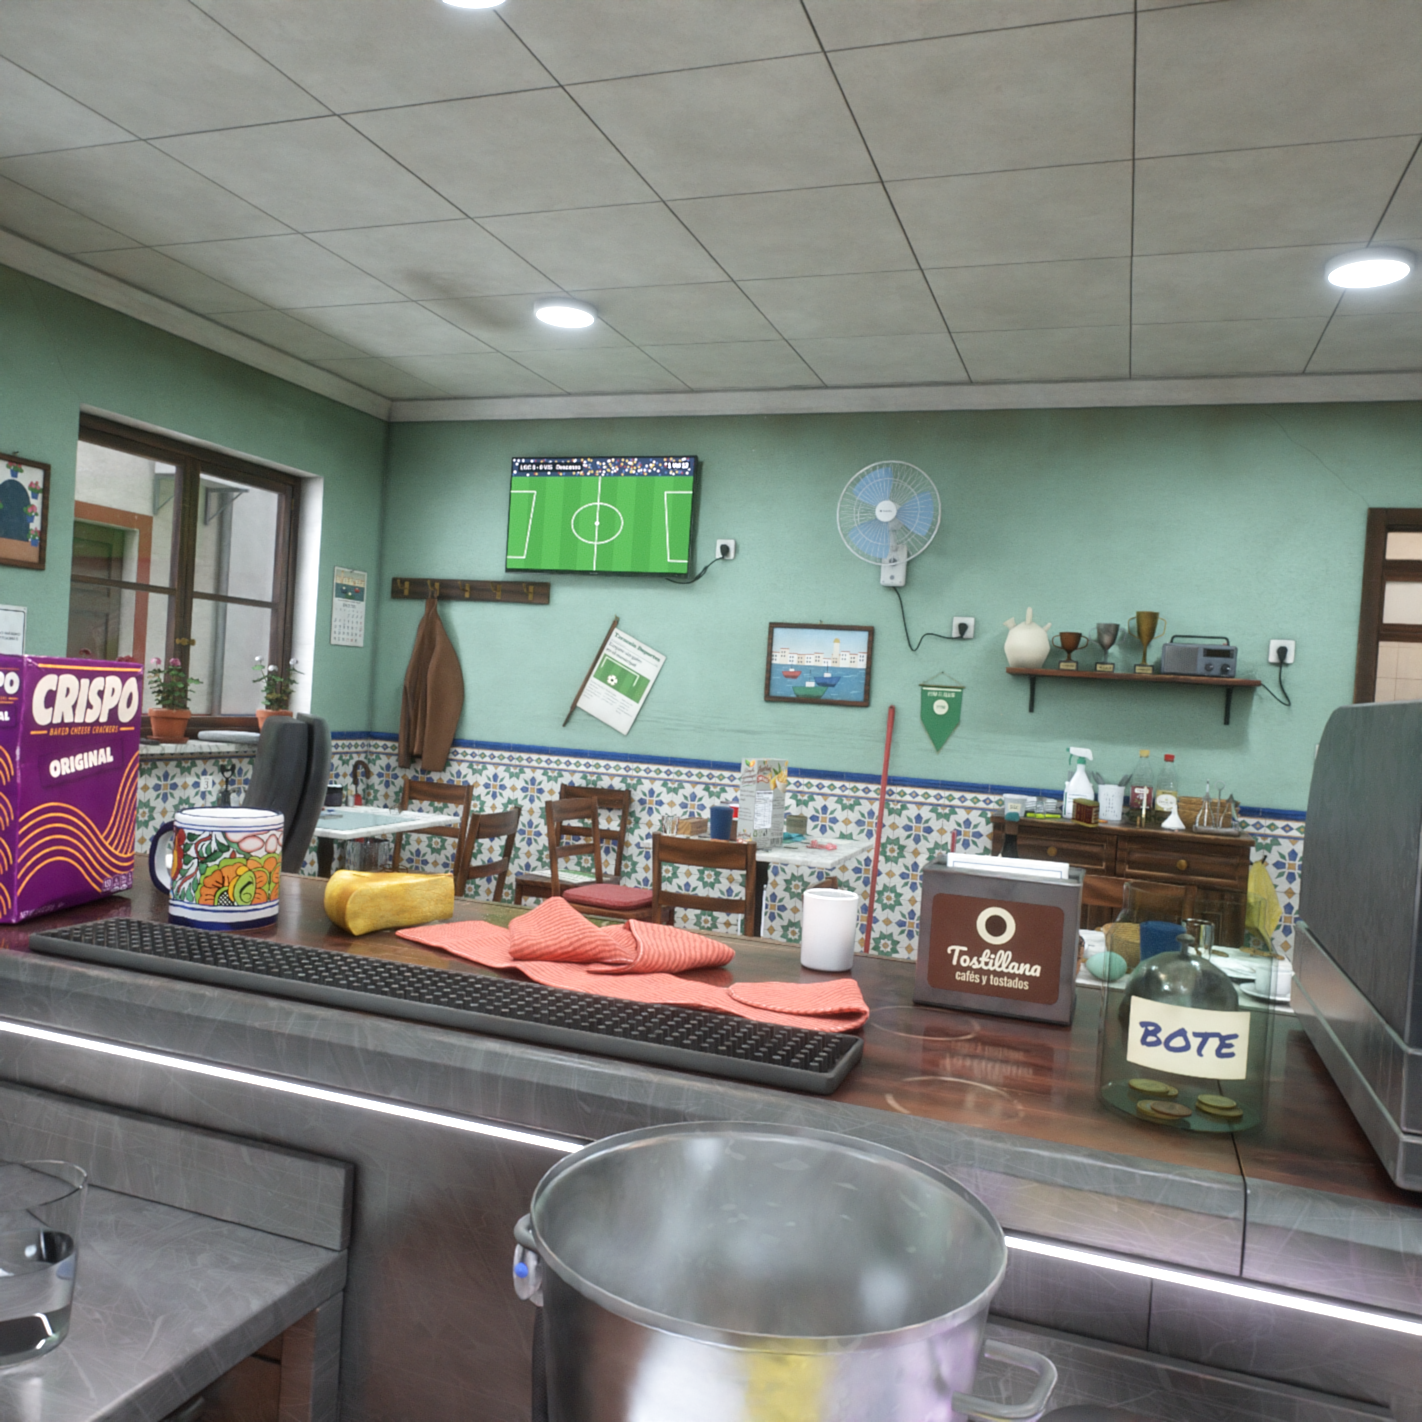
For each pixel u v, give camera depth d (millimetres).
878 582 4849
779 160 2849
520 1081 675
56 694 937
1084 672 4371
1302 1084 717
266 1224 841
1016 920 827
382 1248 824
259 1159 844
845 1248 584
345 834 3829
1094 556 4561
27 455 3852
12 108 2841
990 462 4697
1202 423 4430
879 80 2456
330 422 5270
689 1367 413
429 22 2350
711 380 4872
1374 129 2522
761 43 2347
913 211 3090
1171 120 2540
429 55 2474
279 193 3245
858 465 4880
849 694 4884
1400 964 557
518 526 5343
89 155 3080
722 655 5081
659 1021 724
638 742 5214
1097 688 4555
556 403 5310
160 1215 858
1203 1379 630
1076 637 4456
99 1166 895
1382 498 4225
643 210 3198
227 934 877
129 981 781
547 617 5371
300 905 1061
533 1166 784
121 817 1035
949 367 4467
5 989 812
